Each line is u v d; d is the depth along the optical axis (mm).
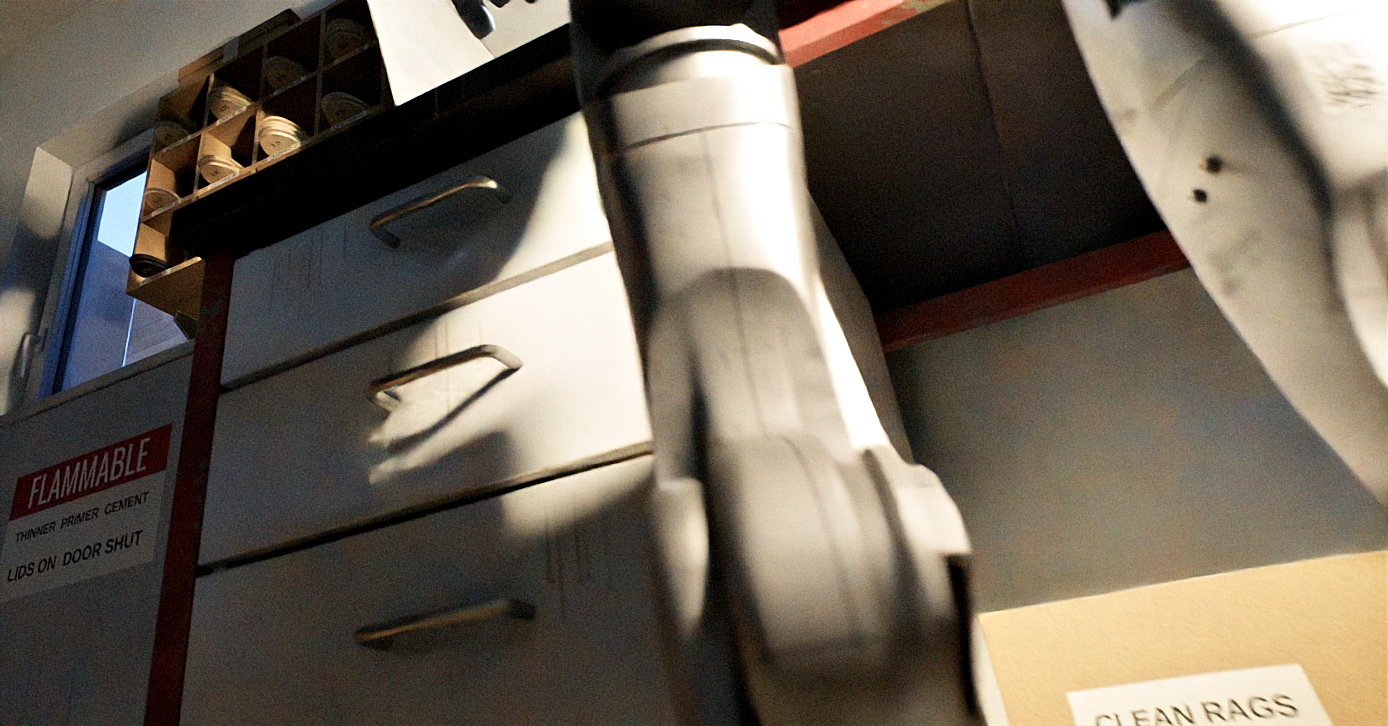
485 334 728
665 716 541
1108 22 399
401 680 638
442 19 1536
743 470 251
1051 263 1091
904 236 1042
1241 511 970
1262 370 1011
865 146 892
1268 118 327
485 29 829
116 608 1047
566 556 614
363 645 631
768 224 334
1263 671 605
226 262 935
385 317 792
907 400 1185
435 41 1486
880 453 258
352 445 750
